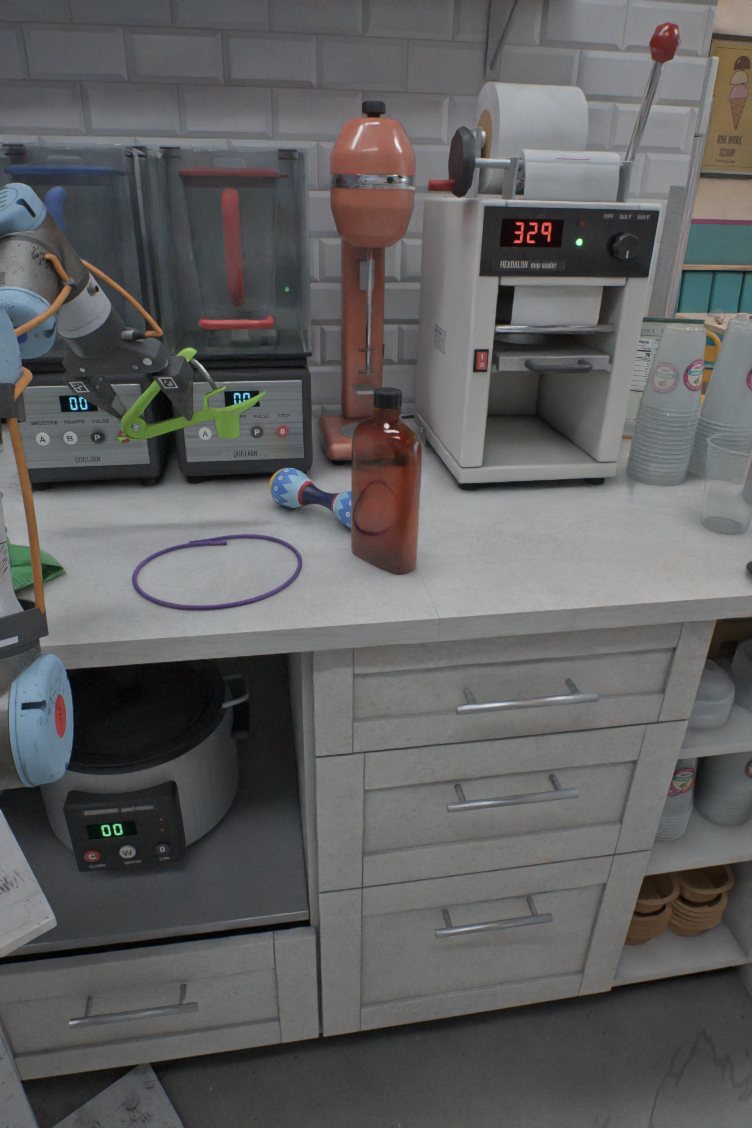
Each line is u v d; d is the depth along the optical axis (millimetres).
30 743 453
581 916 1102
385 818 934
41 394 996
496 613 780
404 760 884
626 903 1094
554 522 999
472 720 872
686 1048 1232
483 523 992
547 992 1172
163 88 1162
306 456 1104
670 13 1227
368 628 761
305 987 1061
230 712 1105
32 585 816
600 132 1297
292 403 1059
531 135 1003
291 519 992
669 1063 1210
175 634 732
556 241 941
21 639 467
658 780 976
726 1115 1139
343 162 1006
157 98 1167
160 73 1152
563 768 945
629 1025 1267
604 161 928
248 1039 1099
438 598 806
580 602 804
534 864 1020
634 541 949
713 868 1291
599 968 1164
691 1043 1240
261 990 1059
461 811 951
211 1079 1177
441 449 1174
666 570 877
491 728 883
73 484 1095
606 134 1300
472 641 817
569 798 905
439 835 966
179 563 870
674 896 1214
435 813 945
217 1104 1144
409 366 1438
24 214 634
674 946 1280
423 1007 1134
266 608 781
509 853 995
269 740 1333
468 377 1011
